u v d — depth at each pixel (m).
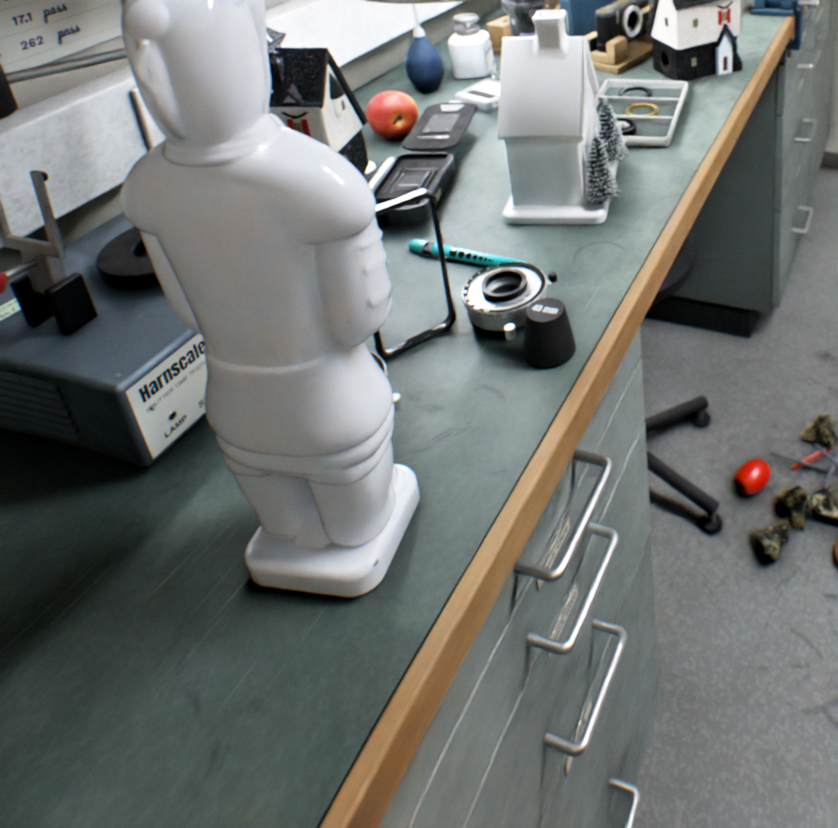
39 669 0.474
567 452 0.620
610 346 0.695
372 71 1.310
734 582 1.388
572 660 0.742
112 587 0.507
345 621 0.478
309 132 0.910
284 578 0.491
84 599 0.503
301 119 0.904
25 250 0.593
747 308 1.920
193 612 0.488
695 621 1.326
